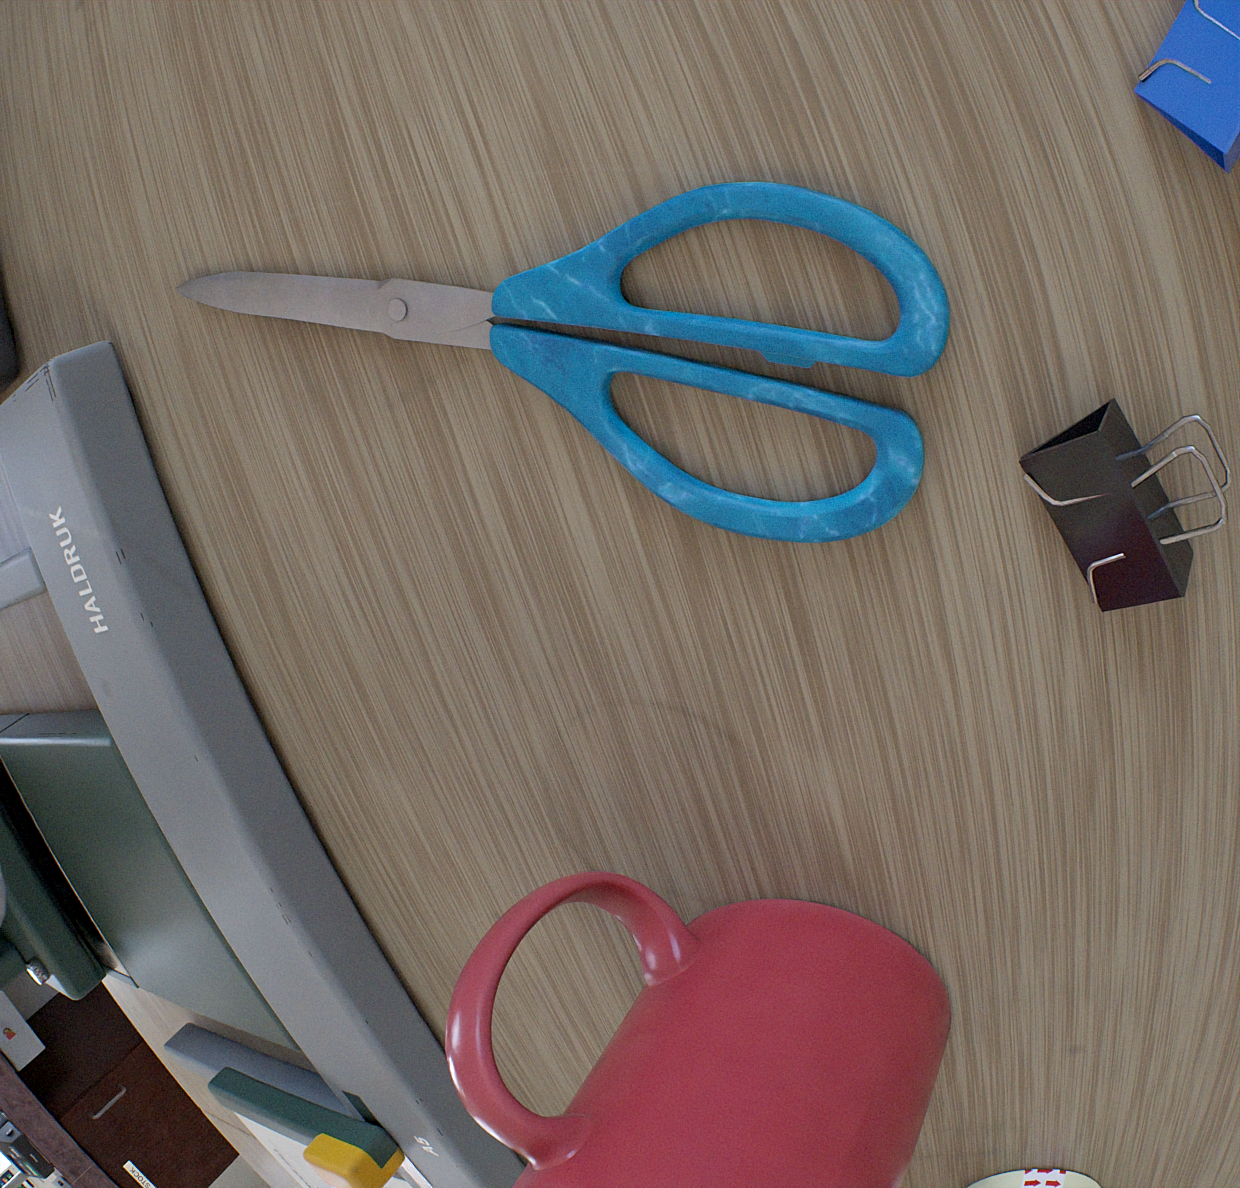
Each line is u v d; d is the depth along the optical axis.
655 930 0.206
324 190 0.189
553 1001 0.267
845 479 0.166
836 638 0.179
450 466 0.203
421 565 0.218
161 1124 1.737
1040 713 0.165
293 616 0.247
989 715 0.170
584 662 0.208
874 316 0.152
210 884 0.279
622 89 0.153
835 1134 0.149
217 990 0.323
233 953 0.298
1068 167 0.126
